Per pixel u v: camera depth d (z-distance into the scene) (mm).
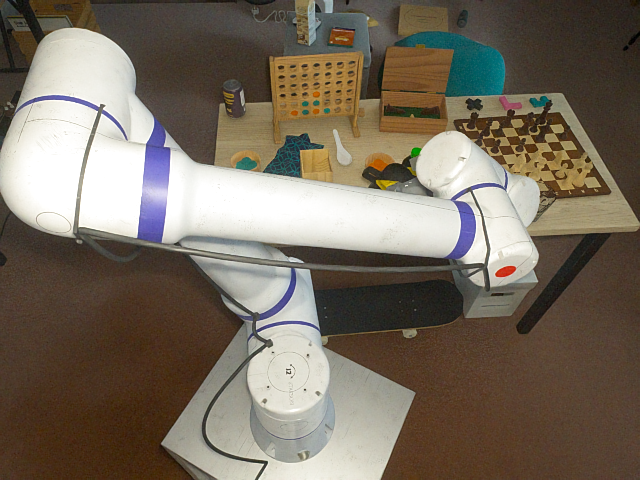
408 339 1935
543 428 1736
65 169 468
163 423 1727
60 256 2152
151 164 502
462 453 1680
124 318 1973
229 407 1140
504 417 1756
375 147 1512
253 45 3179
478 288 1834
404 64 1532
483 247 662
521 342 1934
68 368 1844
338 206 587
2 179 474
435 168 754
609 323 1993
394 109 1591
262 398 869
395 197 629
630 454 1691
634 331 1973
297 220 569
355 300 1936
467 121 1573
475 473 1643
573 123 1593
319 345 984
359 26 2670
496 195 701
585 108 2831
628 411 1779
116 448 1676
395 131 1550
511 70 3050
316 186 589
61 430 1709
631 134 2698
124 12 3395
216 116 2744
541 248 2218
